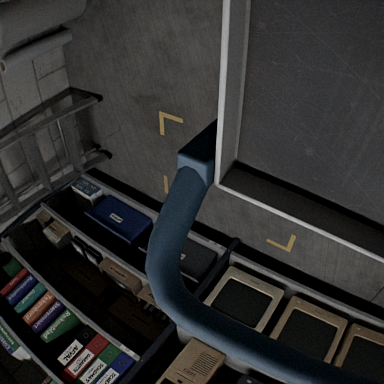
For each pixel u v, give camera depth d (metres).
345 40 0.132
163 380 1.201
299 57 0.153
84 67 1.633
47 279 2.083
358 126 0.157
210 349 1.320
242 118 0.201
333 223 0.195
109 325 1.868
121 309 1.752
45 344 1.707
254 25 0.156
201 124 1.424
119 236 1.820
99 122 1.867
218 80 1.226
